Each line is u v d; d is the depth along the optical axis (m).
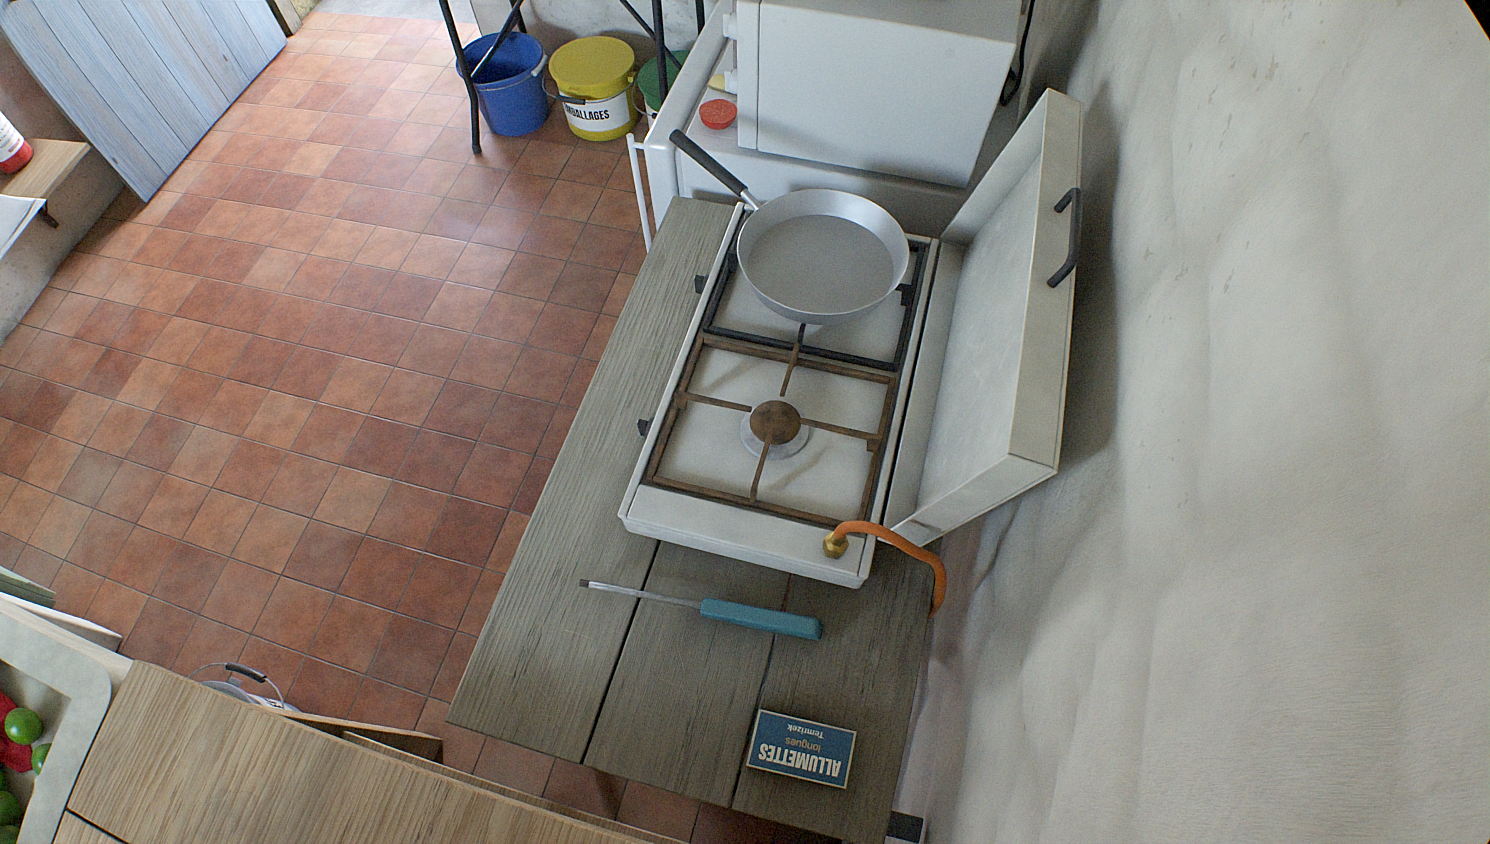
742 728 0.832
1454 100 0.254
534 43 2.264
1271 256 0.391
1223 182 0.483
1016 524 0.801
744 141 1.124
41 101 1.959
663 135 1.180
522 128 2.366
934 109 0.979
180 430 1.913
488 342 2.019
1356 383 0.308
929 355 0.954
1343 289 0.329
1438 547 0.239
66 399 1.971
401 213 2.252
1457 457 0.235
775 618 0.854
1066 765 0.506
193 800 0.706
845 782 0.783
